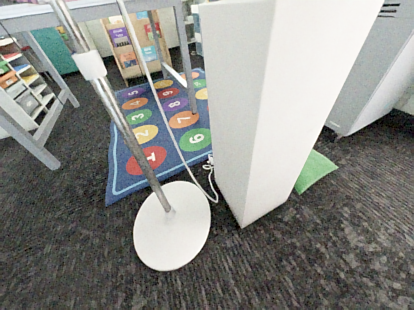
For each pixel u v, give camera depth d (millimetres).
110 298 571
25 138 902
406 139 934
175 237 663
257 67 264
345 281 533
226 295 542
